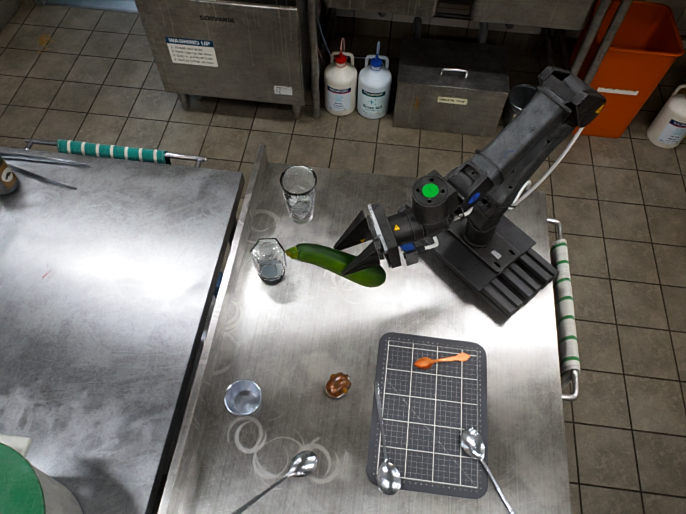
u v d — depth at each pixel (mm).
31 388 1052
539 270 1162
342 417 1033
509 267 1168
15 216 1261
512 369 1088
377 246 909
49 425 1016
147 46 2869
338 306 1154
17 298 1152
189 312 1141
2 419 1020
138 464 983
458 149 2526
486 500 961
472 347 1108
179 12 2122
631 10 2338
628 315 2095
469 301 1166
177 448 936
